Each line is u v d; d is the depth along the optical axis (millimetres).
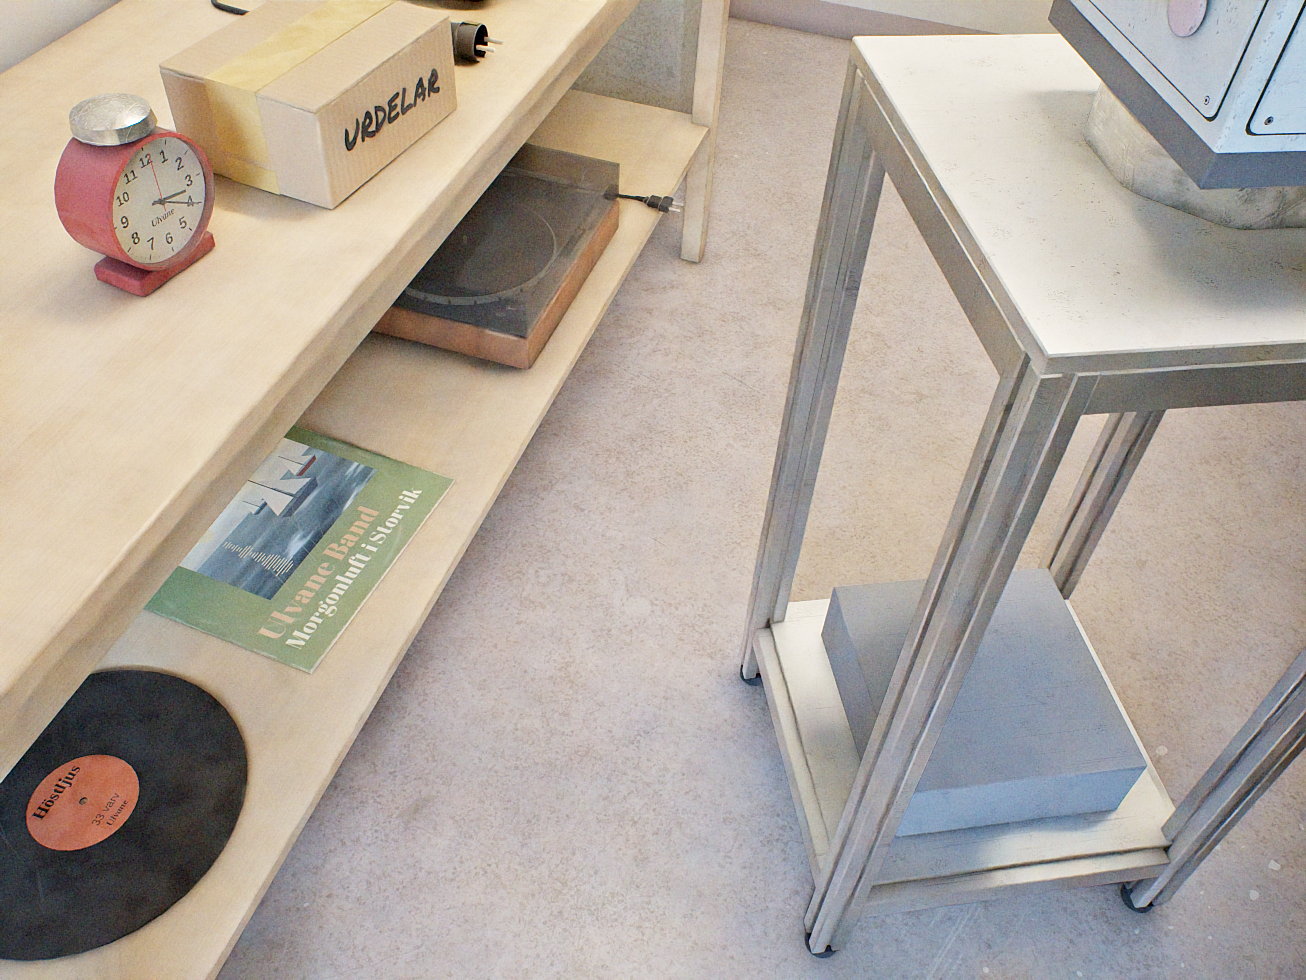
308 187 903
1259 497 1892
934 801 1205
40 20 1080
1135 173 776
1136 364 666
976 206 759
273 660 1196
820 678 1401
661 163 1957
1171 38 696
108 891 1008
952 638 852
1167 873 1283
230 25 936
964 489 778
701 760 1480
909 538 1779
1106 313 682
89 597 634
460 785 1435
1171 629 1682
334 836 1377
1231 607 1719
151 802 1070
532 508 1776
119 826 1051
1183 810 1237
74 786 1076
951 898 1239
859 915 1233
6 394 740
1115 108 788
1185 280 712
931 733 955
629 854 1383
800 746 1344
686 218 2205
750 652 1502
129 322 799
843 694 1367
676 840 1400
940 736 1236
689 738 1502
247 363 776
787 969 1297
